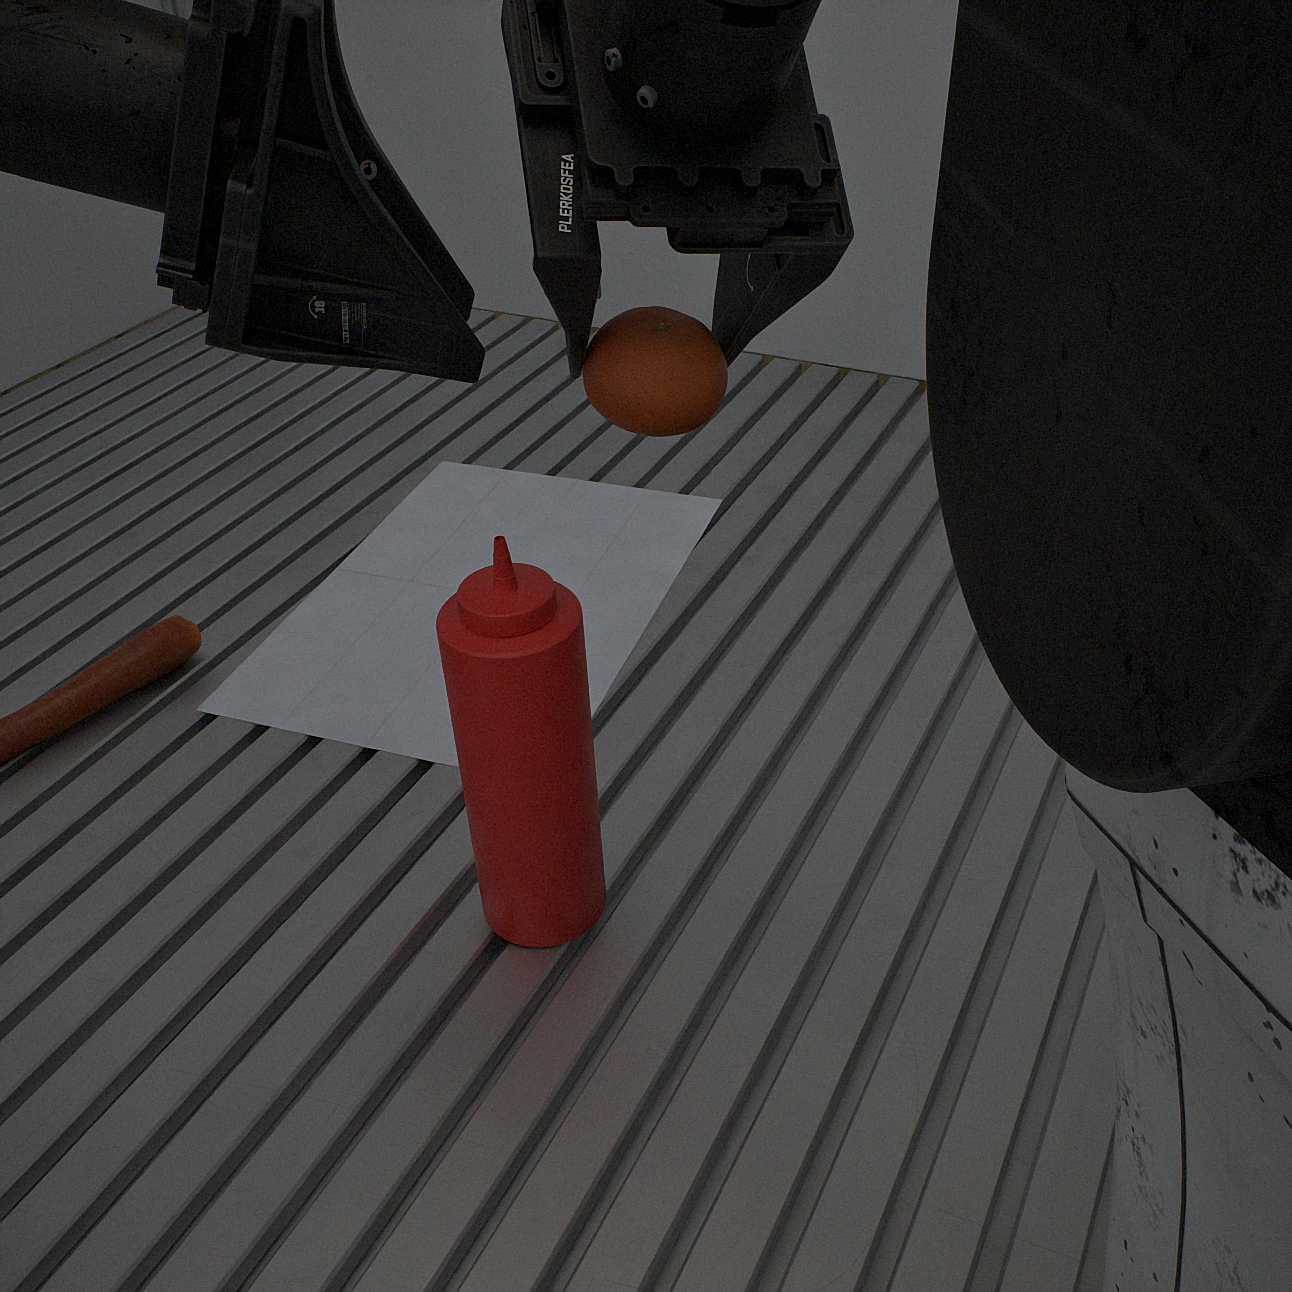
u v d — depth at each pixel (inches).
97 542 33.61
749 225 15.57
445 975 21.46
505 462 36.14
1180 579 3.39
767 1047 20.14
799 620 29.50
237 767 26.00
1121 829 4.97
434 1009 20.95
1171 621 3.47
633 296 42.36
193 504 34.94
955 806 24.19
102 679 27.21
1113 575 3.76
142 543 33.37
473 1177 18.47
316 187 14.96
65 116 14.42
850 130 36.12
